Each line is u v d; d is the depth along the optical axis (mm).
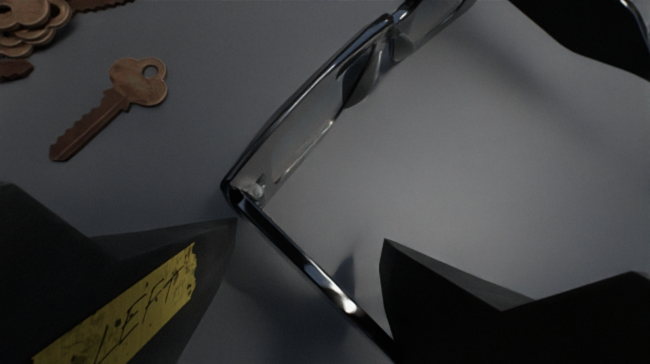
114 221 122
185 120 135
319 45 151
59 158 124
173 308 70
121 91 133
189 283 75
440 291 71
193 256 75
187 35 146
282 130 81
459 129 147
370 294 124
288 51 149
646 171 151
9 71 130
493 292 64
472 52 159
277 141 84
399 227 132
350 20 157
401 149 141
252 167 80
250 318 117
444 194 138
